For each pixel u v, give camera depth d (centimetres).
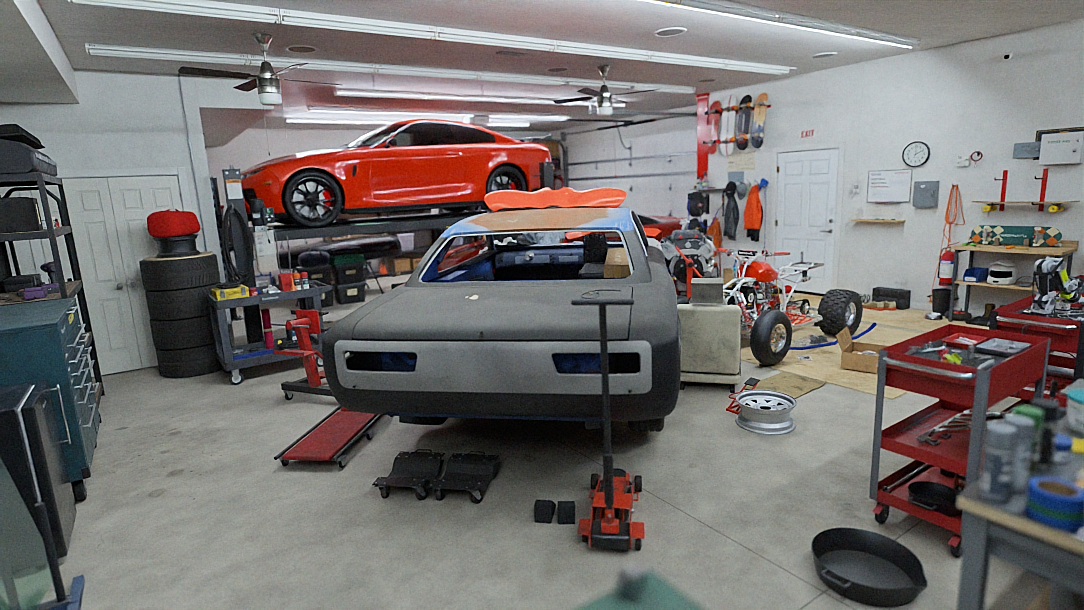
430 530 303.5
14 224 413.3
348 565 278.1
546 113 1088.3
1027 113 606.6
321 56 564.8
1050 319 316.0
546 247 607.0
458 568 272.0
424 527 306.5
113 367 613.0
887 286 748.4
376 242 1006.7
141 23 434.8
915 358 262.7
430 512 320.5
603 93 679.0
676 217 1124.5
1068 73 575.8
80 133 572.3
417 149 773.6
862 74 736.2
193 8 388.5
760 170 876.9
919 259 712.5
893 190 724.9
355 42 519.1
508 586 258.0
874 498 287.8
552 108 1032.1
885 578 250.8
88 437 365.2
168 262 566.5
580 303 242.9
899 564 256.9
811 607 236.7
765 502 314.2
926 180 693.6
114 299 606.4
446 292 350.7
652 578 116.4
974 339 302.4
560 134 1438.6
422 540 295.1
